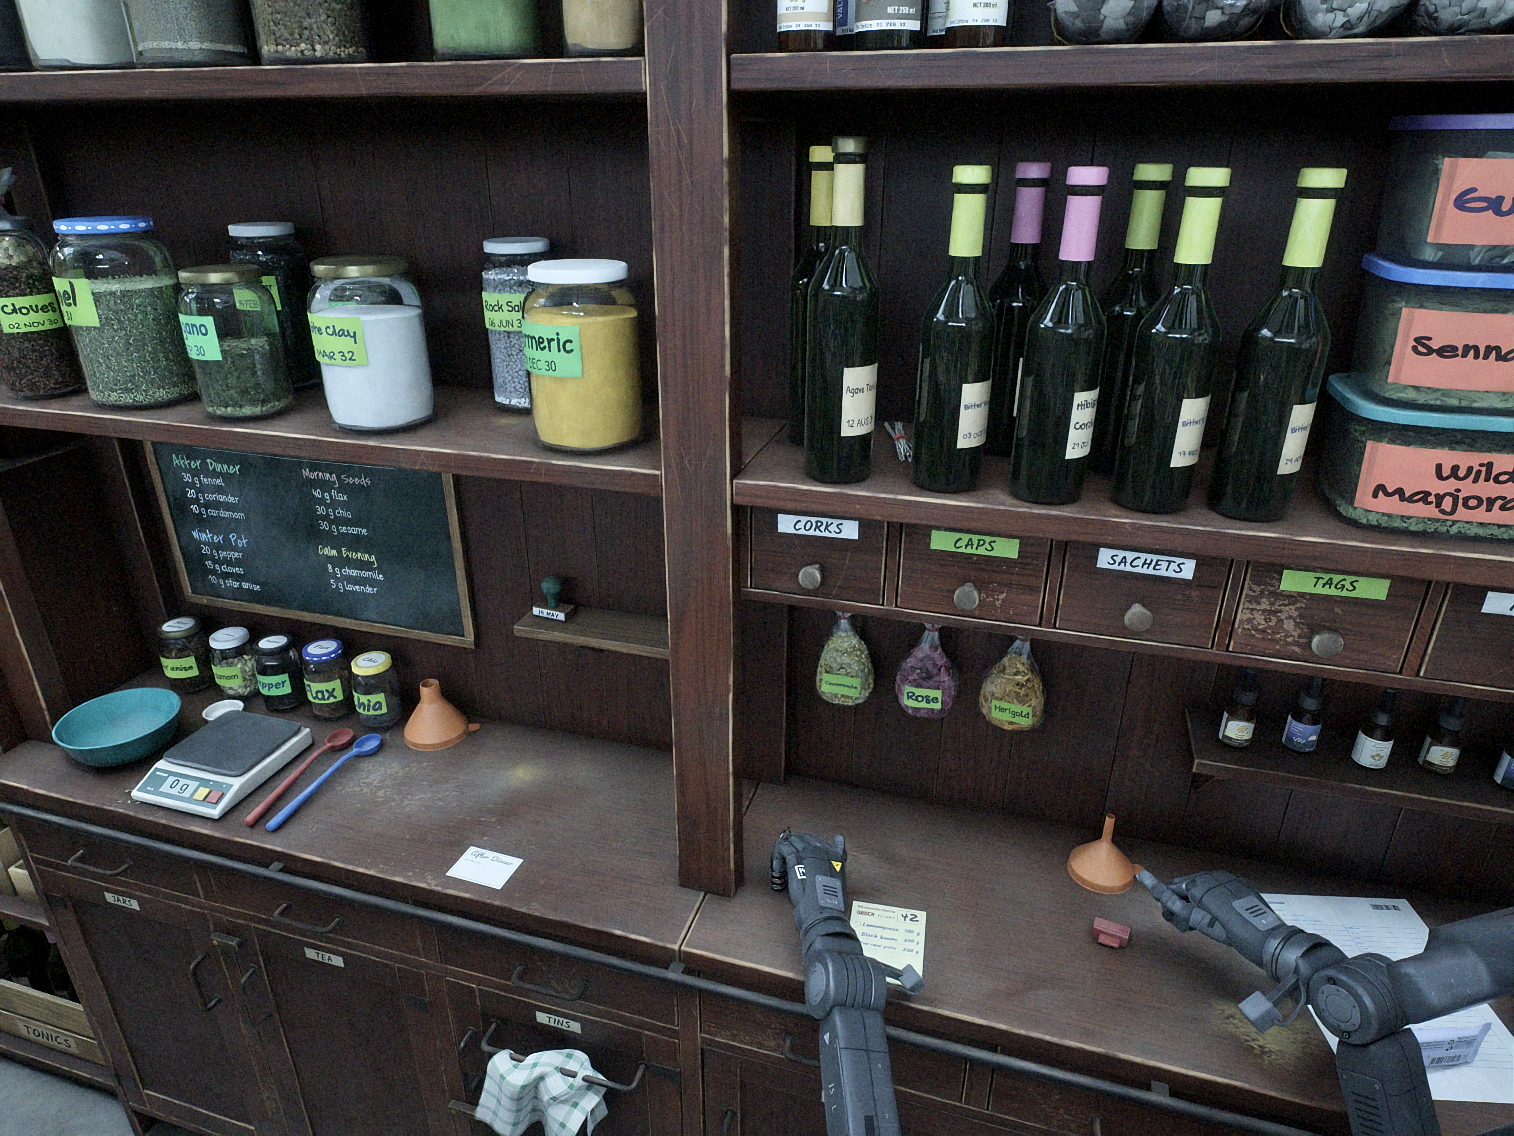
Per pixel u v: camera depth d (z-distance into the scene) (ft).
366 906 4.212
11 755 5.135
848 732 4.759
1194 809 4.364
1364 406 2.801
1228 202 3.379
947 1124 4.000
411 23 3.989
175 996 5.451
